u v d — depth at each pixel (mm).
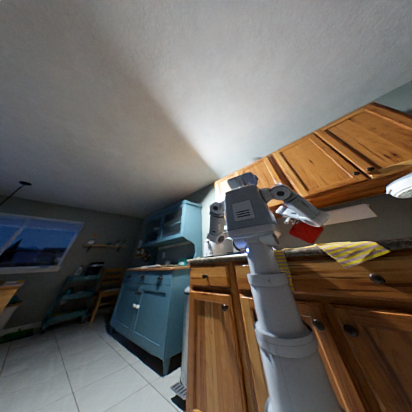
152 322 1219
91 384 917
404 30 855
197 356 662
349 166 851
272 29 821
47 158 1644
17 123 1245
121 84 1025
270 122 1377
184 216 1866
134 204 2974
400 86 1141
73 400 810
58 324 2017
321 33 847
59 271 2329
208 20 777
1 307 1254
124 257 3070
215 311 703
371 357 364
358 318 405
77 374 1014
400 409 313
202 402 567
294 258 594
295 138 1579
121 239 3212
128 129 1360
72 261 2492
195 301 805
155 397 798
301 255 566
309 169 1018
